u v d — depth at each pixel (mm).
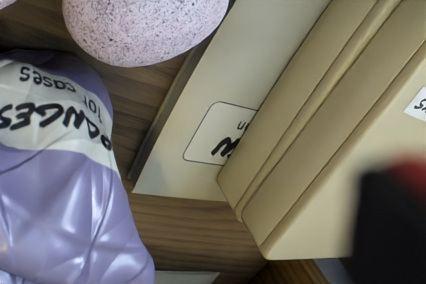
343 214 276
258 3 236
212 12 183
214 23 190
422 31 225
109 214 156
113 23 150
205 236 366
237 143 295
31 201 127
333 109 249
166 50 174
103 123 183
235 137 292
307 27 267
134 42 159
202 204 337
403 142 260
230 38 240
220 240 382
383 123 236
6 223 113
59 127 144
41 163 135
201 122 267
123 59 165
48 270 127
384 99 231
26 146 135
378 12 238
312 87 259
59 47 193
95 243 149
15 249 115
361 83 241
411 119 249
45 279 127
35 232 124
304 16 260
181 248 358
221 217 362
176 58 244
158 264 353
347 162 241
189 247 363
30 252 121
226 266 415
